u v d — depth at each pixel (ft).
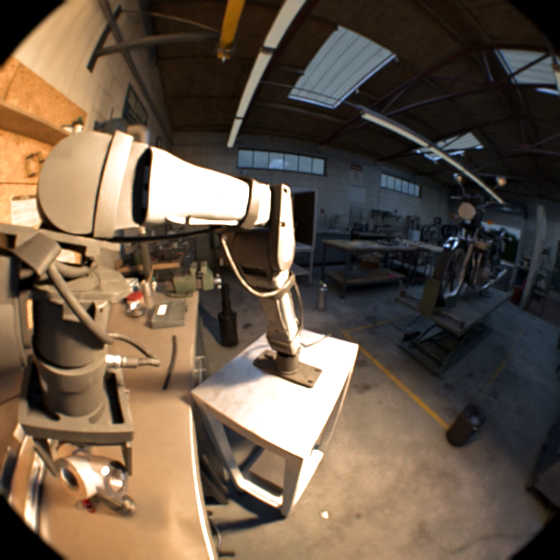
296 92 9.258
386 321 8.682
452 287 5.377
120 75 2.730
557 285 10.209
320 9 3.096
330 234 16.656
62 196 0.193
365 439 3.535
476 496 1.347
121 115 3.819
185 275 3.410
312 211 11.982
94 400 0.304
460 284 5.378
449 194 23.519
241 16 3.363
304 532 1.680
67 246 0.307
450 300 5.081
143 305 2.844
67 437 0.203
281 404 1.393
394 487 2.303
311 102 9.890
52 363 0.210
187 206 0.460
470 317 4.665
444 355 6.052
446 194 23.479
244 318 8.709
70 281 0.245
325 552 1.265
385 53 5.149
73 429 0.219
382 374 5.544
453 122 8.912
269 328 1.417
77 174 0.207
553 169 6.330
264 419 1.252
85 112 2.025
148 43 1.763
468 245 4.771
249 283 1.103
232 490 2.413
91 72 1.531
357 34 4.361
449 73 4.791
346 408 4.448
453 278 5.037
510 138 7.314
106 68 1.960
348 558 1.085
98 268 0.345
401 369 5.670
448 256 4.563
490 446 2.298
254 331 7.791
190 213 0.483
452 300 5.145
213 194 0.536
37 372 0.259
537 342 5.306
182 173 0.415
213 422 1.521
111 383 0.452
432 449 2.895
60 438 0.187
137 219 0.356
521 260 12.061
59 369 0.215
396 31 3.477
